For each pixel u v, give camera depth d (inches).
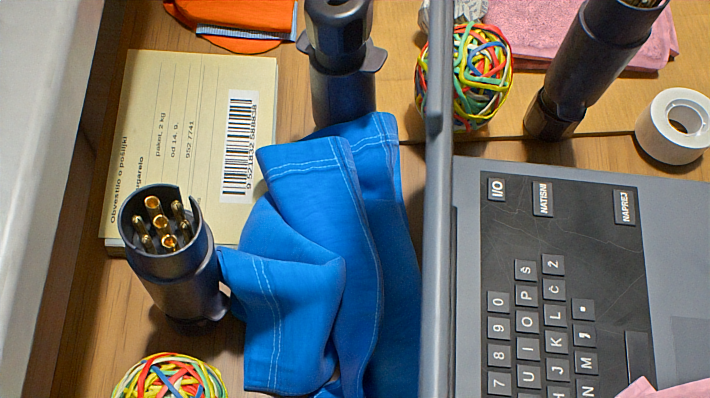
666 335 13.37
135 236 10.41
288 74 16.07
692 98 15.26
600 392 12.87
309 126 15.57
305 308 11.68
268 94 15.17
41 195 8.97
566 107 13.95
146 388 10.54
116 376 13.24
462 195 14.31
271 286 11.33
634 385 12.73
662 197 14.53
